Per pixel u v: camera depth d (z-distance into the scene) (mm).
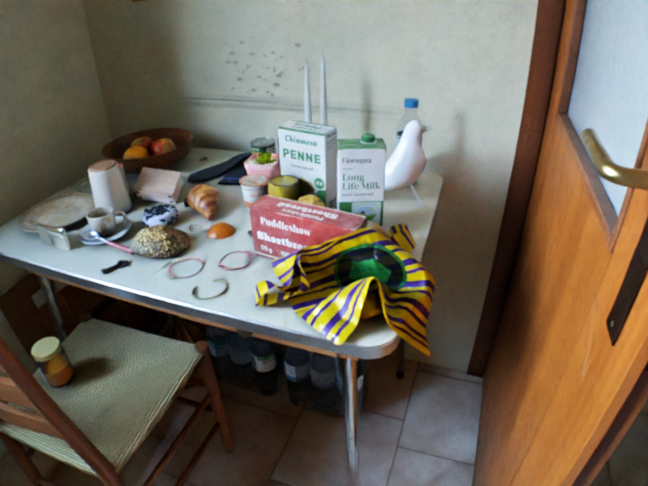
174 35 1267
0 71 1093
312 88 1213
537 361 720
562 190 747
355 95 1182
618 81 4520
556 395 559
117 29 1320
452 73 1064
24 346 1267
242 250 882
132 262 857
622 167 326
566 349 558
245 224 971
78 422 887
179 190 1081
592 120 3522
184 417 1426
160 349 1076
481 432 1249
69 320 1413
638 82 4345
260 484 1222
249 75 1256
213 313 732
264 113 1305
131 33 1311
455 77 1067
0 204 1179
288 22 1137
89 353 1067
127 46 1341
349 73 1156
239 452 1314
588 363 457
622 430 400
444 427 1364
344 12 1075
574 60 805
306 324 695
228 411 1447
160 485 1215
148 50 1324
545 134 1014
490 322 1393
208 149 1391
